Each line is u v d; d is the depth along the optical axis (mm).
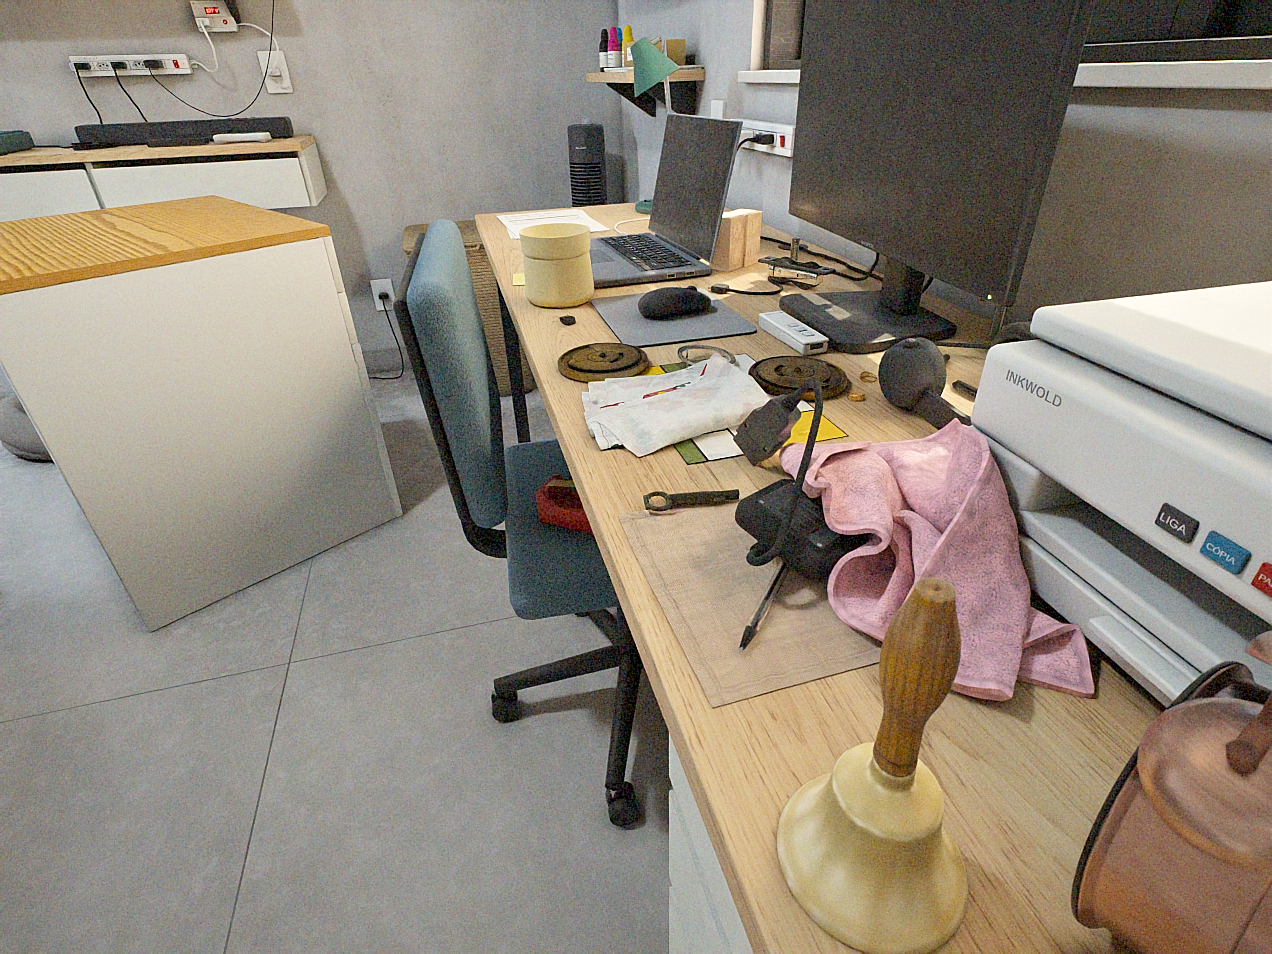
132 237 1433
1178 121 673
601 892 1008
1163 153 692
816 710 375
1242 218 633
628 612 468
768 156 1508
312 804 1144
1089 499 387
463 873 1038
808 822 299
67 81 2115
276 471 1591
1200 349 370
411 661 1418
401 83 2352
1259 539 301
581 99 2527
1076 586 400
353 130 2382
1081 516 432
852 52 858
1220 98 635
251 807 1142
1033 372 414
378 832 1098
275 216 1605
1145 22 726
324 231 1483
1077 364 413
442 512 1900
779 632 426
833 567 451
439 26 2300
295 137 2252
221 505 1527
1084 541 410
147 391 1347
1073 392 388
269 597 1607
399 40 2290
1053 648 403
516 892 1012
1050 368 409
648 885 1015
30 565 1740
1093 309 434
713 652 413
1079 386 387
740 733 364
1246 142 620
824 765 346
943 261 734
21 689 1381
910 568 438
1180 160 677
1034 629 405
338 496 1730
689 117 1225
